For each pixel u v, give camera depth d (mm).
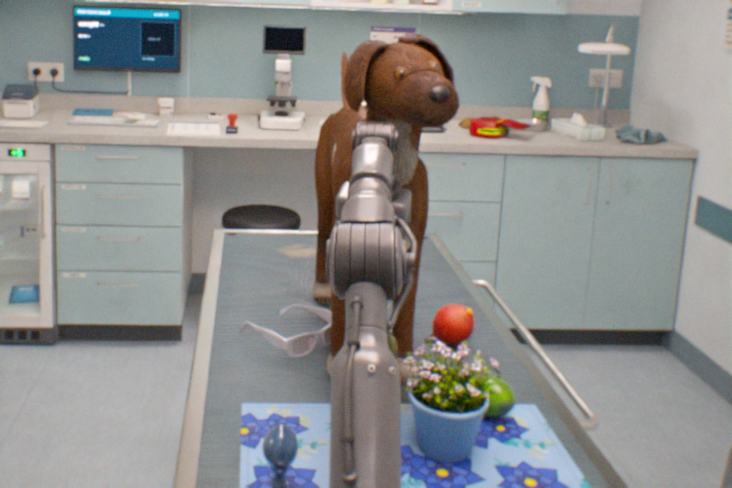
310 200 3761
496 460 1066
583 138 3266
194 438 1100
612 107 3771
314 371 1299
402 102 1020
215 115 3477
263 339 1411
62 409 2733
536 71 3720
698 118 3201
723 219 2986
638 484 2428
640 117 3675
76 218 3103
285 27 3302
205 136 3073
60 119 3333
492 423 1158
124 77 3614
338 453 644
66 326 3252
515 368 1335
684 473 2494
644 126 3636
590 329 3390
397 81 1035
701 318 3143
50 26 3557
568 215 3219
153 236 3133
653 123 3556
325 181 1494
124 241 3130
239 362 1320
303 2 3288
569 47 3710
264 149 3677
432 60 1061
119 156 3072
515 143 3169
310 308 1475
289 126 3256
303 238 1996
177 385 2927
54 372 2990
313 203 3765
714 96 3095
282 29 3301
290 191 3749
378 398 654
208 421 1137
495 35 3681
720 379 2998
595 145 3190
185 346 3247
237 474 1015
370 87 1068
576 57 3720
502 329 1501
